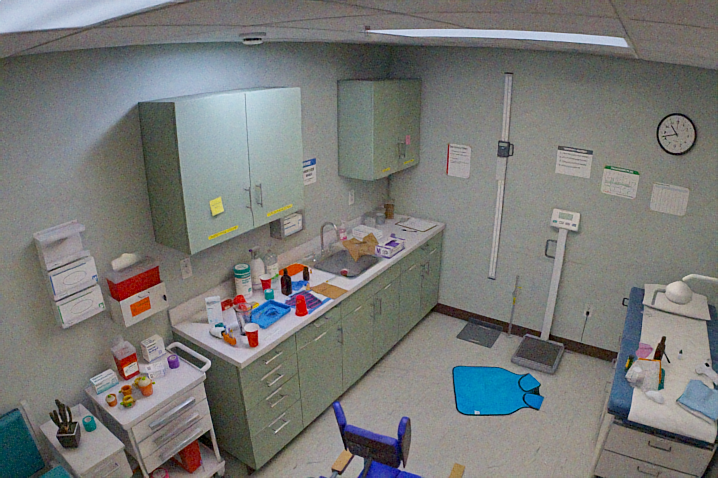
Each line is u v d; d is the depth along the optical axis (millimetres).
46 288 1919
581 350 3834
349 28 1849
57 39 1249
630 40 1528
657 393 2041
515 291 3966
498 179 3763
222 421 2623
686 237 3083
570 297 3767
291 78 3051
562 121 3380
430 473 2713
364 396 3417
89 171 2009
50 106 1771
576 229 3487
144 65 2127
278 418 2690
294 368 2734
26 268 1818
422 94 3965
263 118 2478
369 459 1475
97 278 2075
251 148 2452
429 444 2948
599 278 3576
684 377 2182
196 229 2250
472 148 3869
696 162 2894
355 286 3093
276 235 3174
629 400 2065
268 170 2599
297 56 3049
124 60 2026
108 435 1894
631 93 3021
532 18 1168
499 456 2816
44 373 1958
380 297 3481
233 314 2732
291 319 2691
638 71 2942
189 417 2228
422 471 2730
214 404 2606
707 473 2032
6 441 1682
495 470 2707
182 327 2581
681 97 2823
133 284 2217
